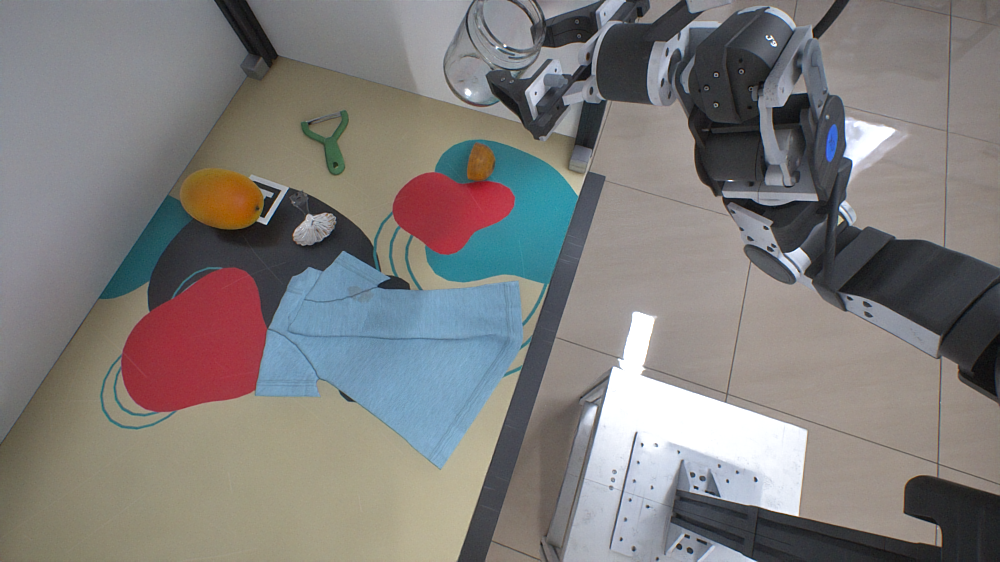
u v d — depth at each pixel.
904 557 0.394
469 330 0.639
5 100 0.507
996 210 1.650
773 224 0.396
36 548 0.570
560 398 1.448
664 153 1.748
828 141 0.340
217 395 0.630
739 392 1.448
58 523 0.579
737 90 0.317
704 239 1.626
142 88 0.646
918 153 1.734
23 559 0.566
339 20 0.701
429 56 0.706
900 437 1.398
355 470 0.596
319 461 0.600
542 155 0.753
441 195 0.731
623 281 1.577
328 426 0.615
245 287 0.682
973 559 0.299
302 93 0.802
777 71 0.289
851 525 1.319
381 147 0.763
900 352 1.484
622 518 0.900
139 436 0.613
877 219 1.644
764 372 1.468
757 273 1.581
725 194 0.421
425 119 0.780
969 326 0.339
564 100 0.369
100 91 0.596
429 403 0.621
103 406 0.627
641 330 1.519
